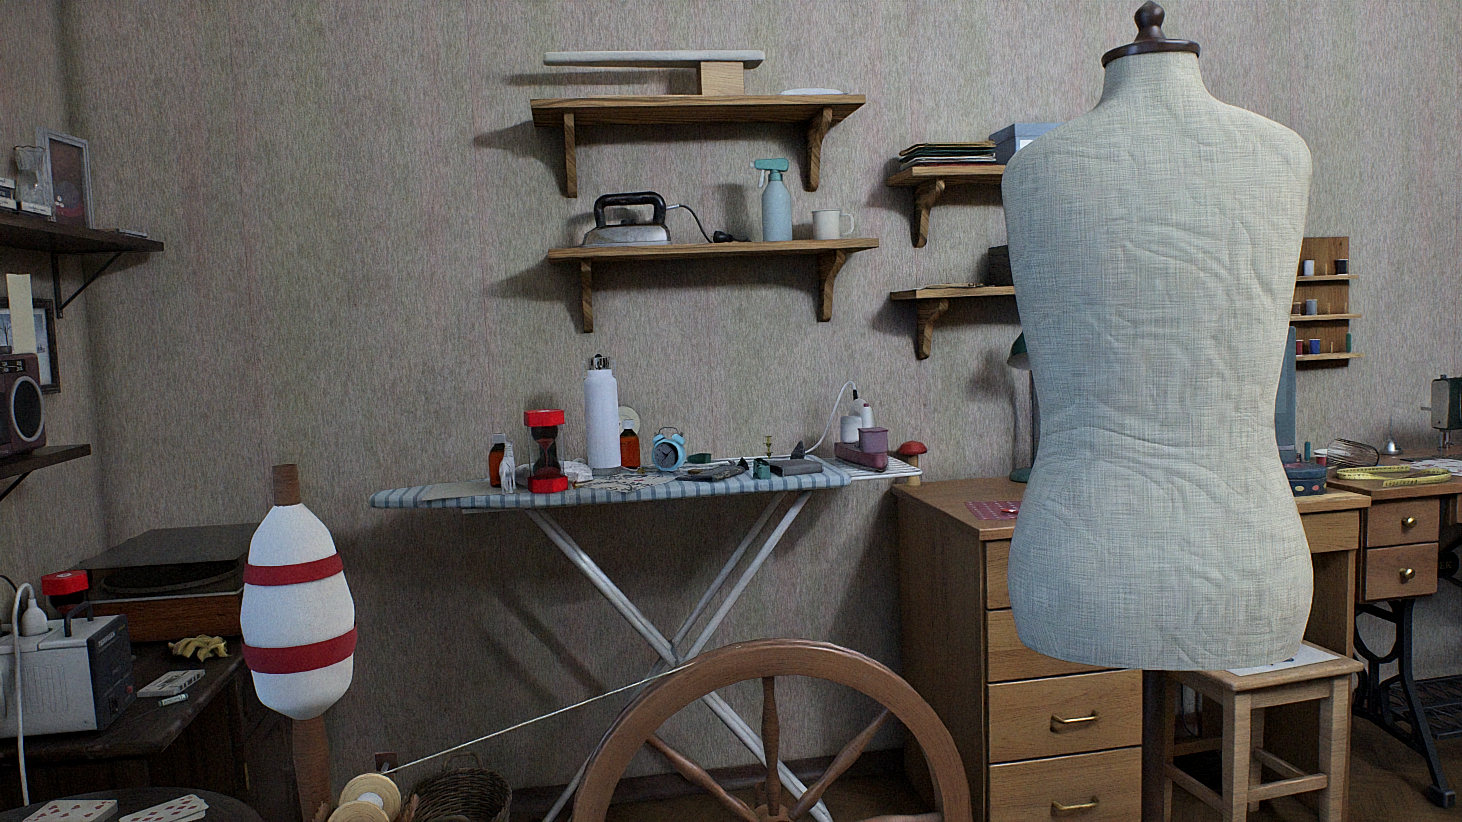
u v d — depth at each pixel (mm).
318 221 2345
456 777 2387
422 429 2421
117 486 2326
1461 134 2779
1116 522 1159
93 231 1911
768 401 2543
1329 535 2158
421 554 2446
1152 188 1124
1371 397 2804
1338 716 2081
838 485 2124
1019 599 1244
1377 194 2754
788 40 2473
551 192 2419
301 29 2302
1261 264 1118
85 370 2264
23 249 2023
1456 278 2815
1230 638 1134
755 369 2531
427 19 2342
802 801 1171
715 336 2509
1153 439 1152
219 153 2298
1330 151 2720
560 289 2442
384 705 2463
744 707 2602
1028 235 1197
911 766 2580
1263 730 2503
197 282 2315
